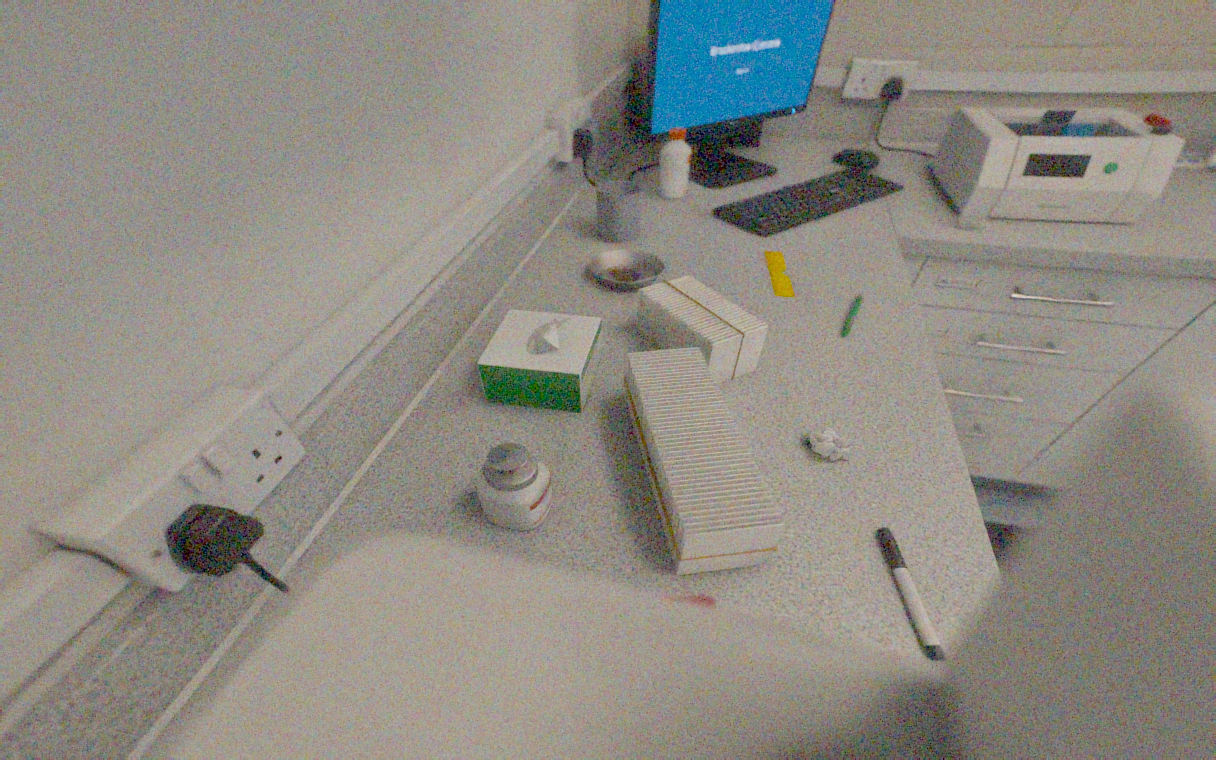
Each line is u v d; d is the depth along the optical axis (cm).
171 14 34.4
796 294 87.6
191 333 39.1
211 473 37.9
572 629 15.5
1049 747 8.3
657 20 95.4
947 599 48.8
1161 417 6.5
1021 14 123.2
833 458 60.1
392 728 13.6
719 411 55.7
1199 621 5.5
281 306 46.7
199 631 42.8
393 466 60.2
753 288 89.0
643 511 55.9
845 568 51.0
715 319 68.3
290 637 15.3
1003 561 145.9
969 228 106.2
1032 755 8.8
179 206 36.6
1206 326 108.4
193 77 36.2
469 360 74.4
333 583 16.5
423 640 15.2
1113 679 6.8
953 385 131.7
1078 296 108.5
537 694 14.2
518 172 83.6
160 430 37.9
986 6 123.2
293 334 48.7
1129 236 103.1
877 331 80.0
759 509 46.3
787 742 13.4
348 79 49.2
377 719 13.8
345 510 55.8
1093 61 126.9
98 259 32.7
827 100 142.2
